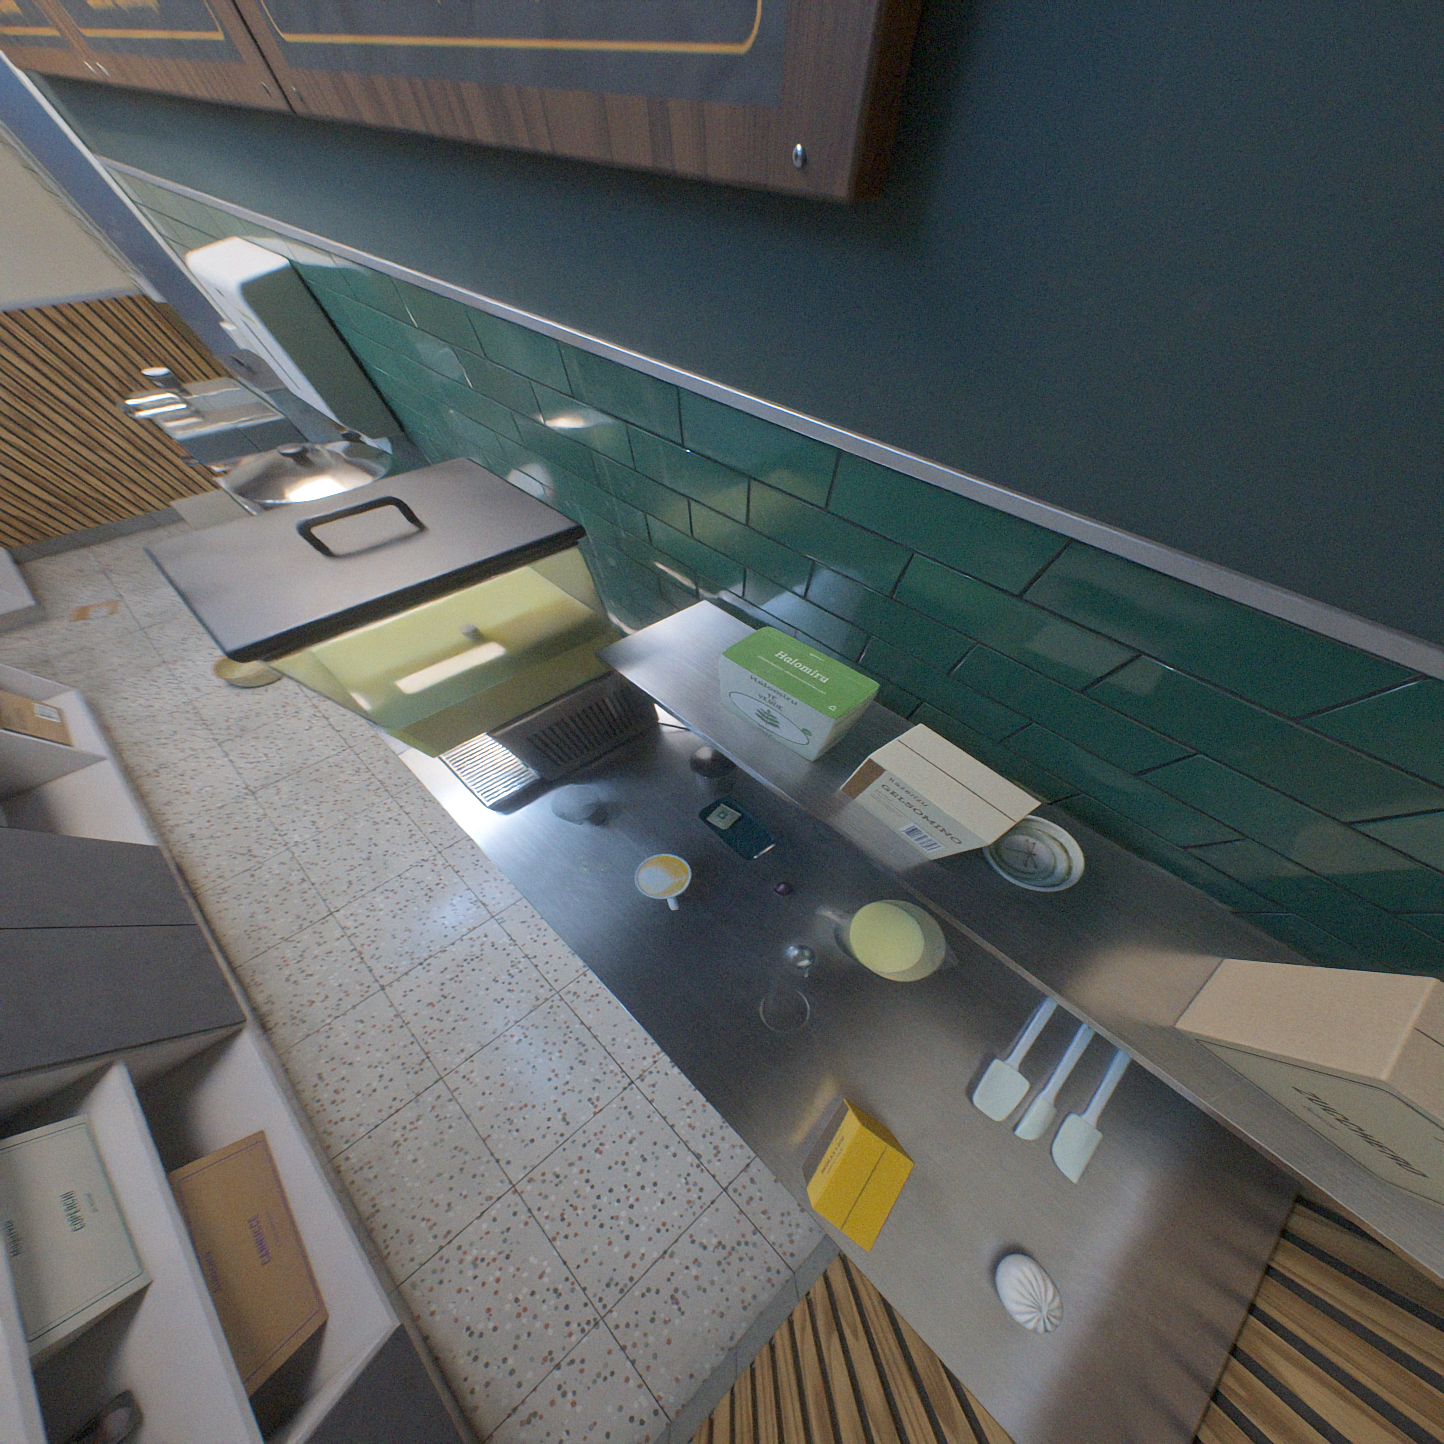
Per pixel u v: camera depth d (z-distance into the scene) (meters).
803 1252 1.178
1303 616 0.251
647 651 0.618
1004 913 0.435
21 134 1.491
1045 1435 0.526
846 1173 0.578
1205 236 0.187
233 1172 1.091
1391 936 0.358
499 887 1.677
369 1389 0.901
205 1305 0.860
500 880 1.691
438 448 1.006
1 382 2.173
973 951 0.812
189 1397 0.797
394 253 0.576
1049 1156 0.661
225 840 1.755
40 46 0.754
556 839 0.913
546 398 0.584
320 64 0.389
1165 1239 0.616
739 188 0.282
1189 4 0.157
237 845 1.745
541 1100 1.338
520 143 0.322
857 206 0.252
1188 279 0.198
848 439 0.350
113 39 0.584
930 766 0.395
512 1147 1.280
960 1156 0.659
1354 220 0.165
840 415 0.346
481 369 0.638
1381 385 0.186
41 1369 0.811
